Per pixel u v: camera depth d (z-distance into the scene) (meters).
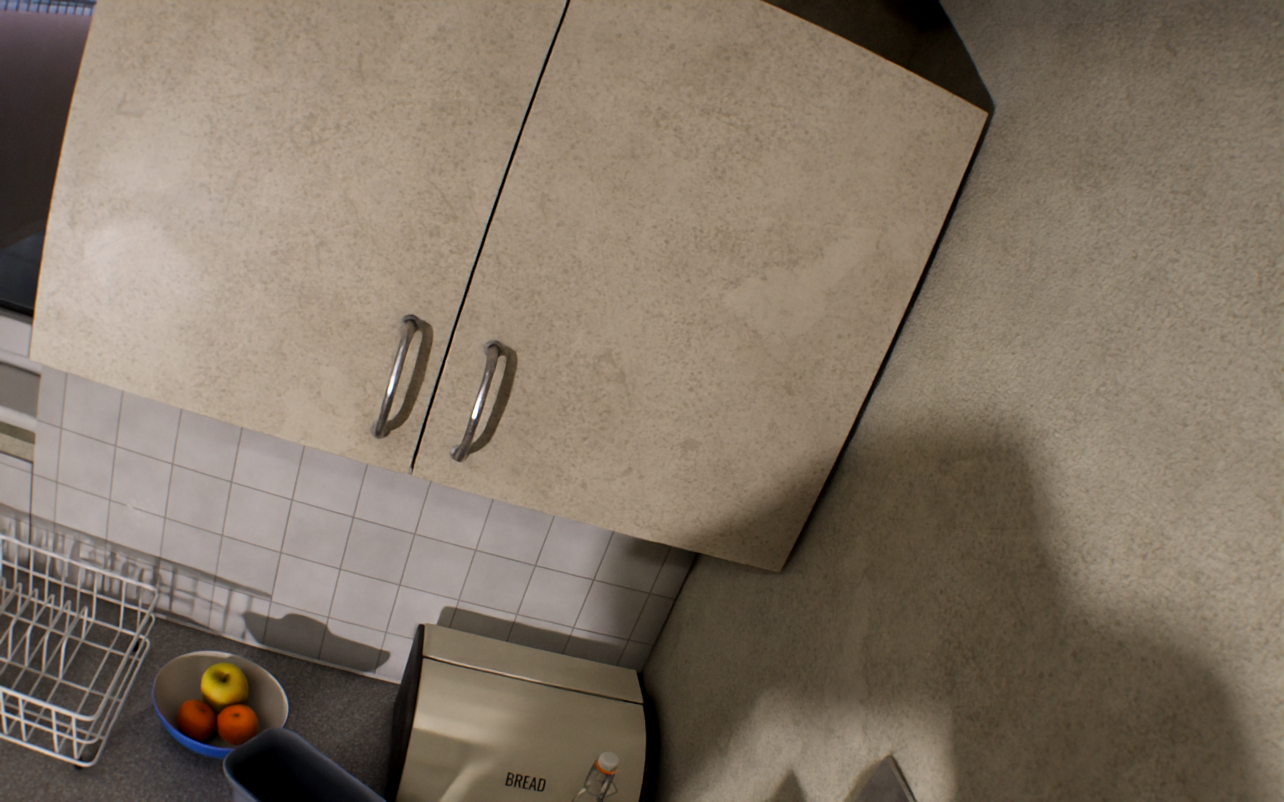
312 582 1.369
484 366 0.950
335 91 0.816
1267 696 0.441
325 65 0.804
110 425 1.218
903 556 0.900
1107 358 0.681
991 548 0.768
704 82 0.863
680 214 0.914
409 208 0.873
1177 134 0.640
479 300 0.921
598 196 0.895
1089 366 0.702
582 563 1.420
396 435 0.967
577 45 0.832
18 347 1.300
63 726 1.053
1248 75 0.563
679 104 0.869
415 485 1.327
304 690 1.354
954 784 0.708
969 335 0.892
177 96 0.790
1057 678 0.636
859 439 1.058
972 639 0.754
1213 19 0.607
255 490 1.294
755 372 0.996
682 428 1.011
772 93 0.875
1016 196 0.864
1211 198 0.591
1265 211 0.533
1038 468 0.735
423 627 1.340
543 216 0.896
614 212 0.904
